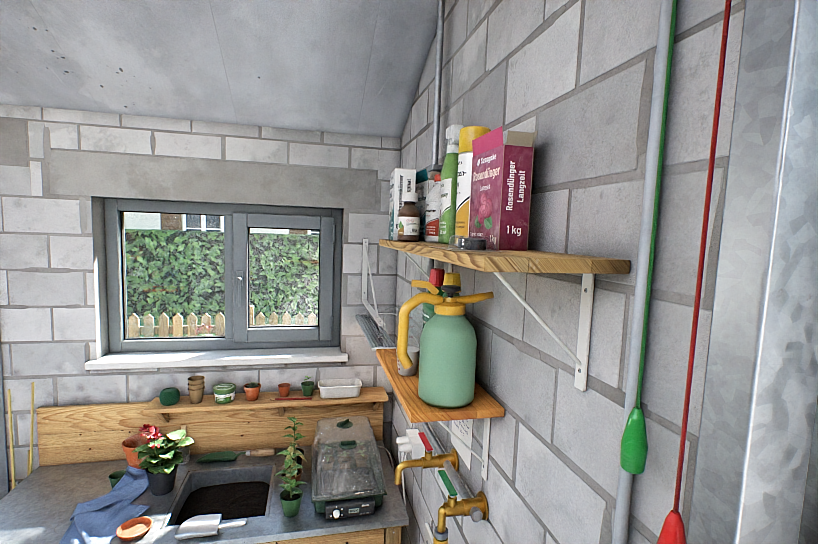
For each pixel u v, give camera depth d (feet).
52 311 5.656
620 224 1.855
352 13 4.437
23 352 5.628
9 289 5.519
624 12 1.847
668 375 1.597
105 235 6.001
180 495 5.210
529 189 2.373
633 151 1.785
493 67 3.187
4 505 4.890
